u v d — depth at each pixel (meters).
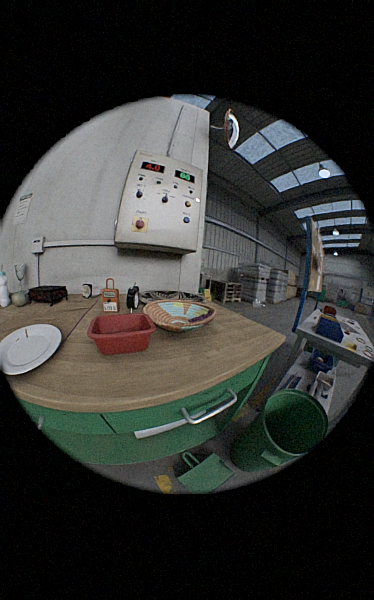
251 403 0.734
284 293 5.772
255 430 0.284
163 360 0.191
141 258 0.647
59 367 0.109
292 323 2.589
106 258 0.561
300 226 6.148
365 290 3.823
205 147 0.590
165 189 0.469
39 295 0.278
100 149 0.322
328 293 8.176
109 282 0.596
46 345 0.127
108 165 0.399
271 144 1.524
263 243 6.552
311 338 0.427
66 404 0.067
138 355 0.193
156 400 0.120
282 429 0.335
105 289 0.341
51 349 0.118
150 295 0.565
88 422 0.101
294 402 0.356
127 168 0.457
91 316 0.305
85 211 0.439
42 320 0.201
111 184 0.454
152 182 0.433
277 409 0.408
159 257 0.690
